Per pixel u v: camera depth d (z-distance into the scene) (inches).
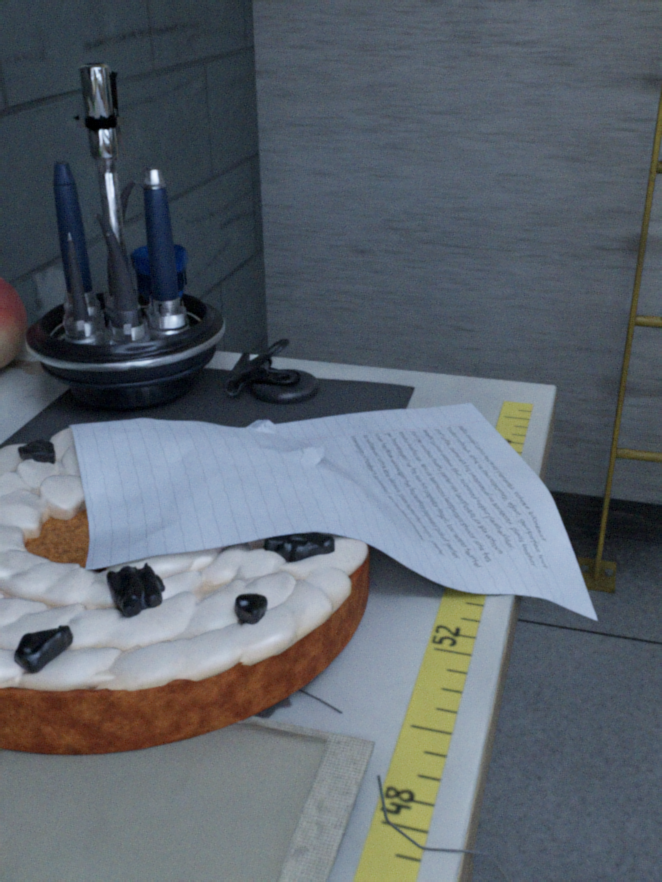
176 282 25.65
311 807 13.67
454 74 71.06
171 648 14.59
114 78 23.79
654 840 55.89
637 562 81.09
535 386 27.49
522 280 76.60
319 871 12.72
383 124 74.18
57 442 21.29
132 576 15.66
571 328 77.23
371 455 23.64
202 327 25.91
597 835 56.25
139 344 24.62
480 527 20.73
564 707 65.75
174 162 63.36
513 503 21.64
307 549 16.83
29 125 47.43
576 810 57.90
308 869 12.75
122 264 24.32
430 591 18.79
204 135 67.39
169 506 18.38
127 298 24.71
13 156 46.48
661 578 79.00
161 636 14.95
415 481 22.61
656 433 79.19
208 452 19.91
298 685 15.79
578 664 69.67
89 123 23.85
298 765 14.31
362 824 13.81
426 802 14.14
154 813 13.55
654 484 81.29
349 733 15.41
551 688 67.45
